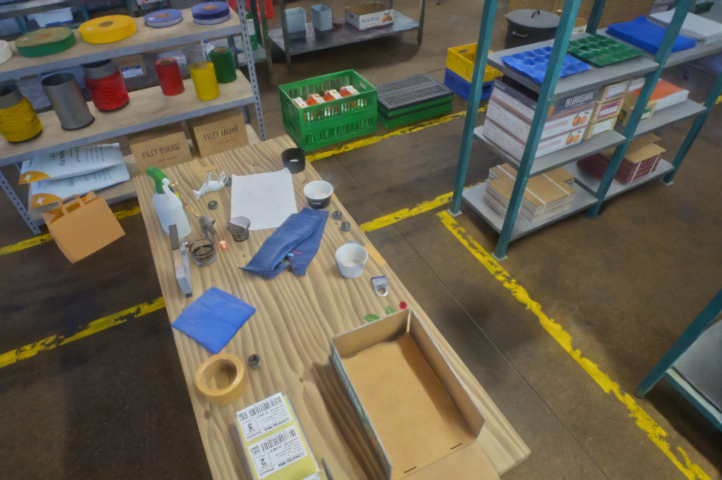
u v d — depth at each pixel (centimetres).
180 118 261.2
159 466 169.5
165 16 252.7
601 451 172.4
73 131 246.6
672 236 258.7
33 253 251.6
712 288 230.4
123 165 284.7
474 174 302.6
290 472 85.6
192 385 102.7
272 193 152.9
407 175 302.0
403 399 99.7
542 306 223.4
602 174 271.3
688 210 275.4
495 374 197.0
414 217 271.7
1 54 211.7
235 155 169.8
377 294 120.4
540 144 211.2
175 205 130.1
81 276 239.0
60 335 212.1
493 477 87.7
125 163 297.4
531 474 166.9
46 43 216.4
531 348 206.2
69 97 235.3
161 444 175.6
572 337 210.2
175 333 112.9
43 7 296.0
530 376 196.1
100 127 249.3
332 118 314.5
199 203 149.6
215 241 136.6
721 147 327.0
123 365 200.7
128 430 179.5
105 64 258.0
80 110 242.8
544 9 446.3
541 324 215.7
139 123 251.9
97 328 215.0
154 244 135.8
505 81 215.9
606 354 203.4
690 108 255.2
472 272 239.9
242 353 108.8
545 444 174.9
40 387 192.6
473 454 91.0
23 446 174.1
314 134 316.7
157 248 134.6
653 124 241.8
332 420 96.8
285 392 101.5
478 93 219.0
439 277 237.5
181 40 235.1
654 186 292.9
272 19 525.0
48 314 220.9
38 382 194.3
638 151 268.4
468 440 93.1
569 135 218.5
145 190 154.9
